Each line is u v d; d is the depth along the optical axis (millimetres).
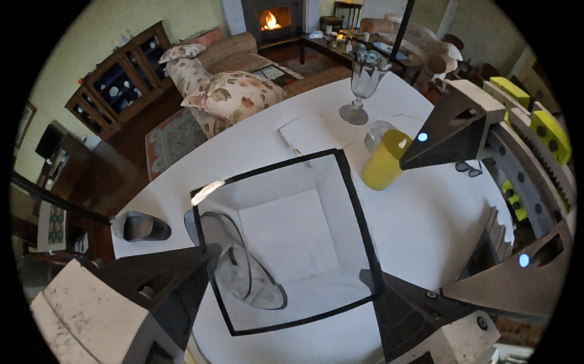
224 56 1249
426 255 310
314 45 1481
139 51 1088
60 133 919
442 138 67
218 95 537
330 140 412
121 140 1678
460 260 295
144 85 1541
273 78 1065
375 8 2190
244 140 420
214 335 270
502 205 332
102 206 1330
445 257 303
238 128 435
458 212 338
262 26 2251
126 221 347
